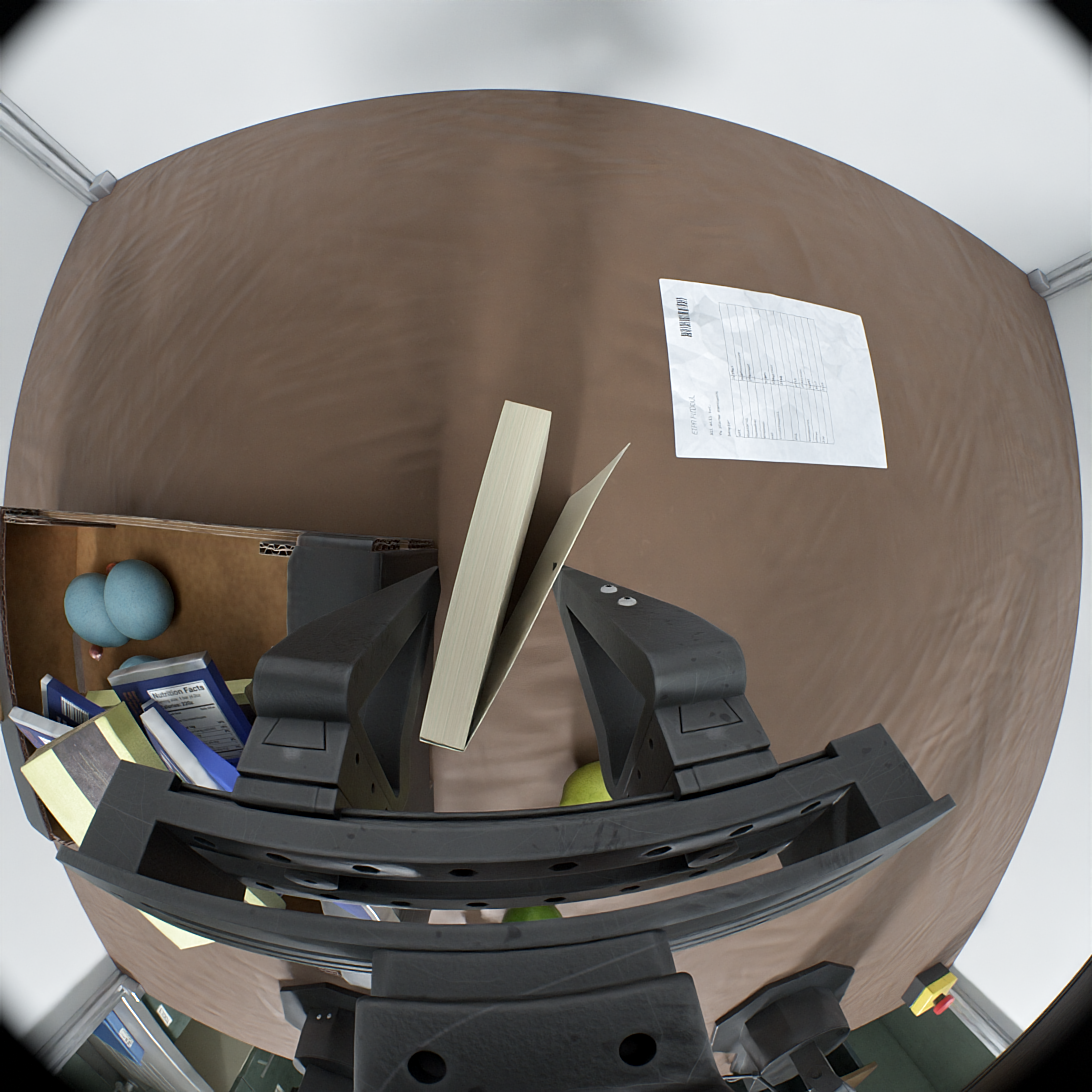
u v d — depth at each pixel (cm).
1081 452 31.5
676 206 30.0
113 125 19.6
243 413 28.2
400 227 29.1
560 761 28.4
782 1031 22.7
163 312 28.1
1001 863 30.0
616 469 29.1
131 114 19.6
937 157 24.1
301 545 16.9
